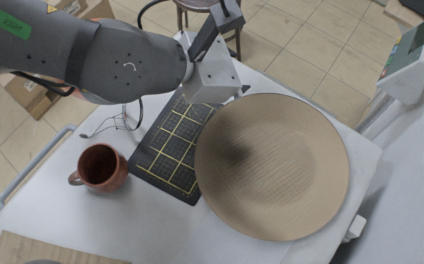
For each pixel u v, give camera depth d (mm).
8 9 278
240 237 538
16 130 1592
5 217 547
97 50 326
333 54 1840
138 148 620
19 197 569
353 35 1926
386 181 673
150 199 572
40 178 590
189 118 653
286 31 1931
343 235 539
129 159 609
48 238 531
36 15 293
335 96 1688
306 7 2051
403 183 565
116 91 361
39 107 1578
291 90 1569
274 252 524
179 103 671
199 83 482
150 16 2005
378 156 611
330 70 1778
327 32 1933
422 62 614
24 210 556
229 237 538
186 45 509
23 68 309
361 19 2007
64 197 572
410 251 384
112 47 337
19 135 1576
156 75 430
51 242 528
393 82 715
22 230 536
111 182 522
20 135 1576
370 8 2071
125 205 566
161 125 646
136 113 663
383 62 1817
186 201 568
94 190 533
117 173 526
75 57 313
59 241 530
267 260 517
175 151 617
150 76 389
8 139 1564
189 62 486
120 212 560
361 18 2012
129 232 542
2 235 520
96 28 322
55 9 307
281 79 1743
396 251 423
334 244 528
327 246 526
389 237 479
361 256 540
